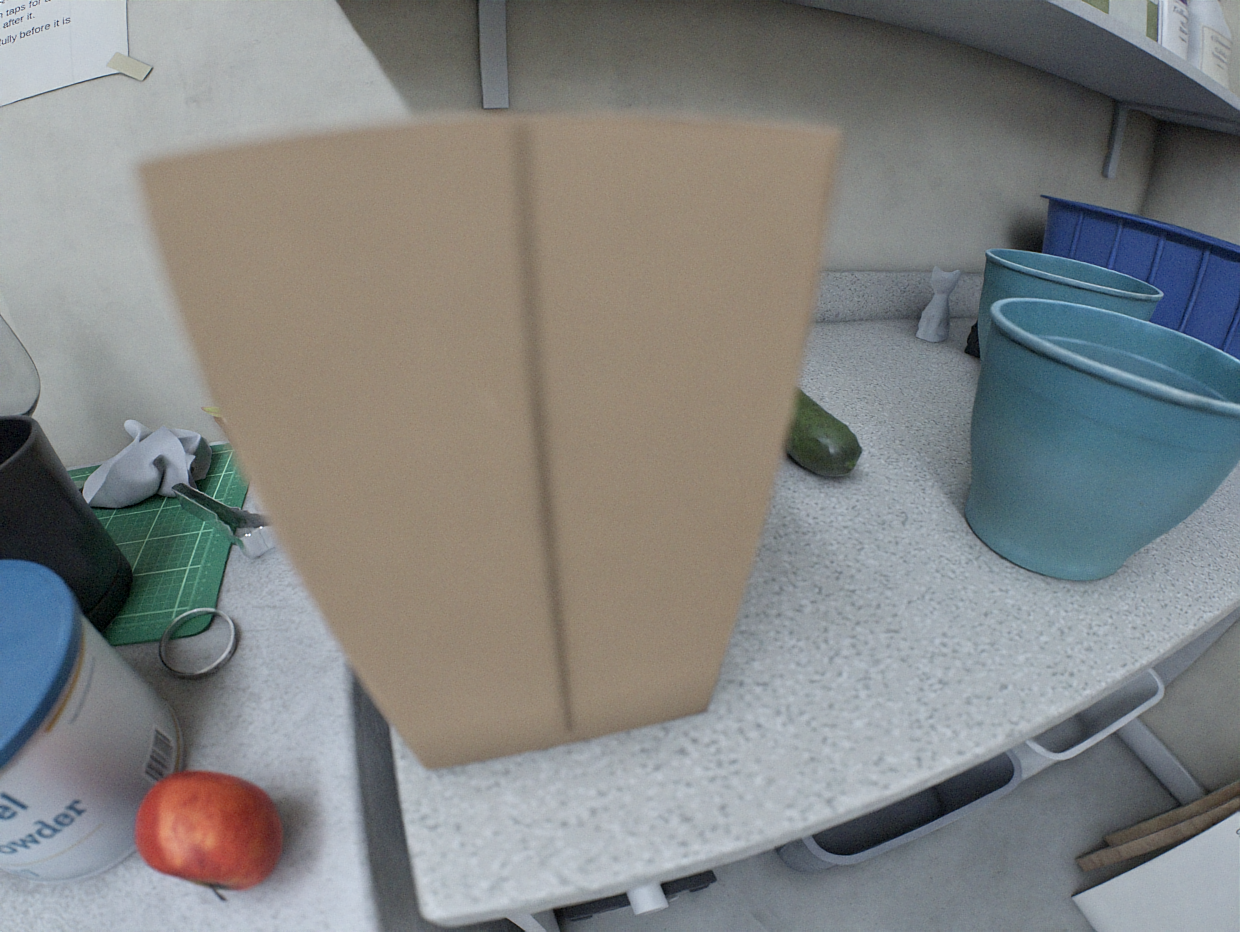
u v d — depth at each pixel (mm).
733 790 221
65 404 554
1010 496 313
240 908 195
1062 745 1012
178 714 290
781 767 230
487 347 115
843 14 501
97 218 448
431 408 120
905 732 241
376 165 86
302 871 218
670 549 171
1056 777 951
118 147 412
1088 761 969
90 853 186
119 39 339
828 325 751
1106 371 227
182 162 75
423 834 202
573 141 92
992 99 607
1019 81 594
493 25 438
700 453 149
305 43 409
